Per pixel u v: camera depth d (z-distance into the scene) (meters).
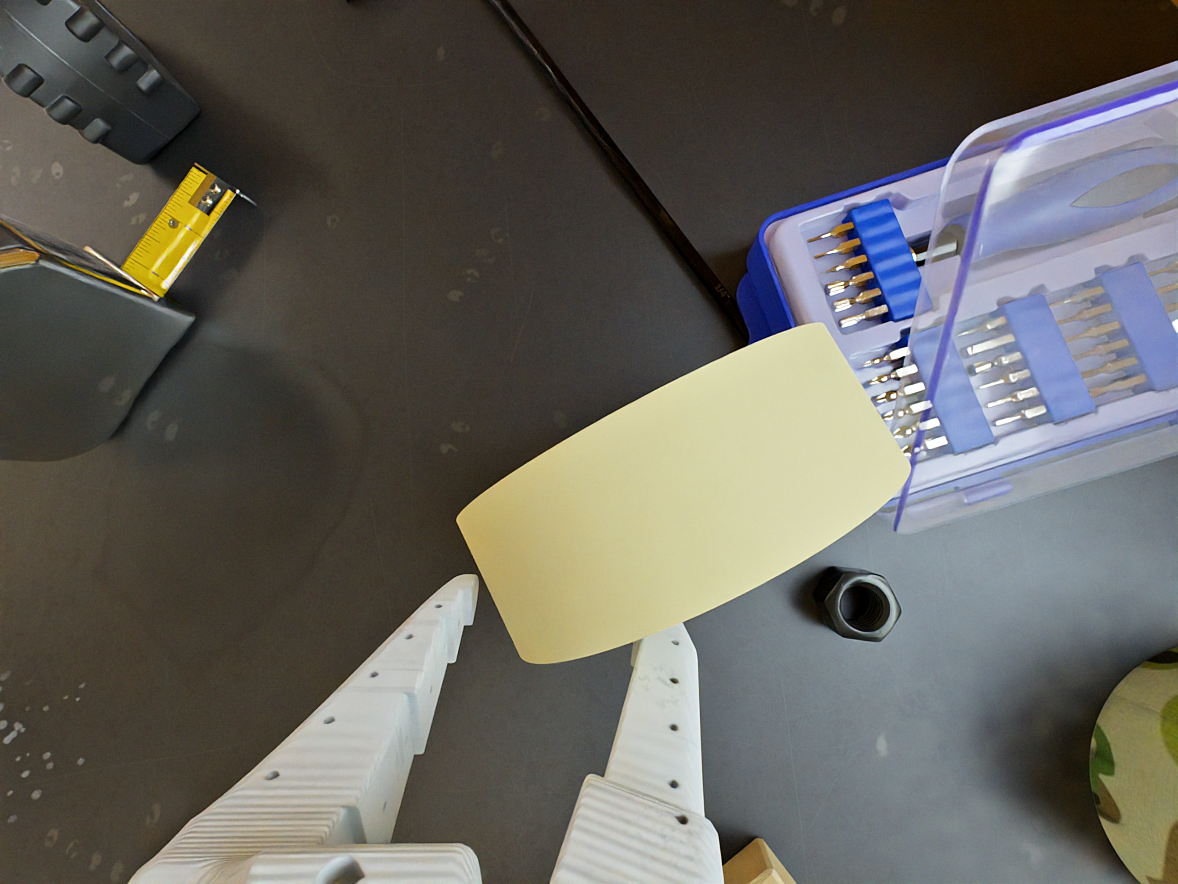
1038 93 0.198
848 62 0.206
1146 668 0.172
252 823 0.062
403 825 0.190
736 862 0.175
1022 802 0.174
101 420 0.207
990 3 0.204
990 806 0.174
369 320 0.213
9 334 0.165
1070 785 0.173
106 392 0.202
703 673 0.187
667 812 0.059
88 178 0.232
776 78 0.208
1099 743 0.171
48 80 0.182
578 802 0.059
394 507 0.203
